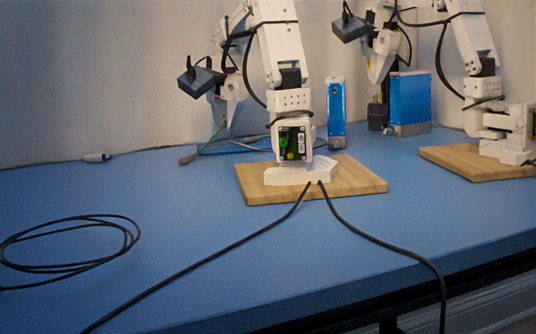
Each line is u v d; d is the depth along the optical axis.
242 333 0.398
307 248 0.496
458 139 0.927
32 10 0.897
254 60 1.071
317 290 0.415
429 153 0.787
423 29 1.069
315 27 1.102
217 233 0.549
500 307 1.587
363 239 0.508
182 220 0.596
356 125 1.127
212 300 0.406
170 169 0.840
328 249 0.490
